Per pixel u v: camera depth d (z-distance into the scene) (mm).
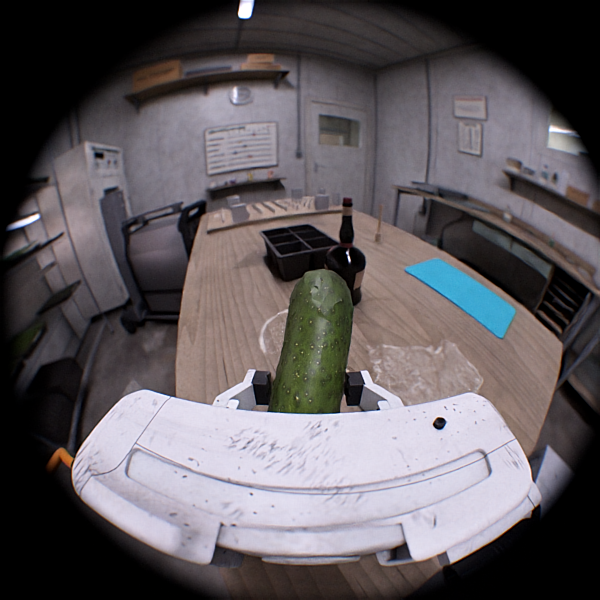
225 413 79
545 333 249
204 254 526
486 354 239
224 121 1698
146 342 1273
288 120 1998
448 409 77
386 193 2891
